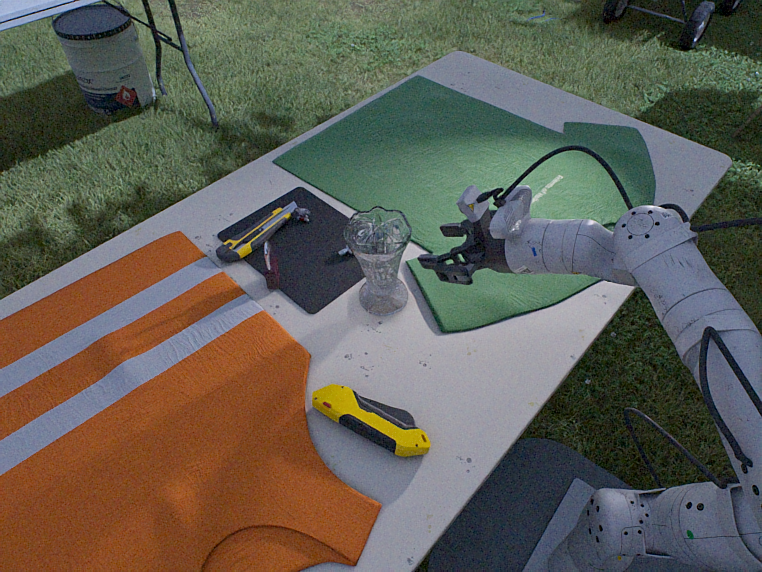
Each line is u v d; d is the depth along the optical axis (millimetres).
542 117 1263
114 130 2429
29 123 2441
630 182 1095
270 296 885
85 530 631
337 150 1155
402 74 2897
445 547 1044
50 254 1971
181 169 2251
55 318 838
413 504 665
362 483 681
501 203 679
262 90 2701
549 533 1055
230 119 2562
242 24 3249
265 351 802
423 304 879
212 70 2833
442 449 713
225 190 1067
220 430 717
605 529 762
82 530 631
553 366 802
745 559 523
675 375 1663
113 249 952
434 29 3222
